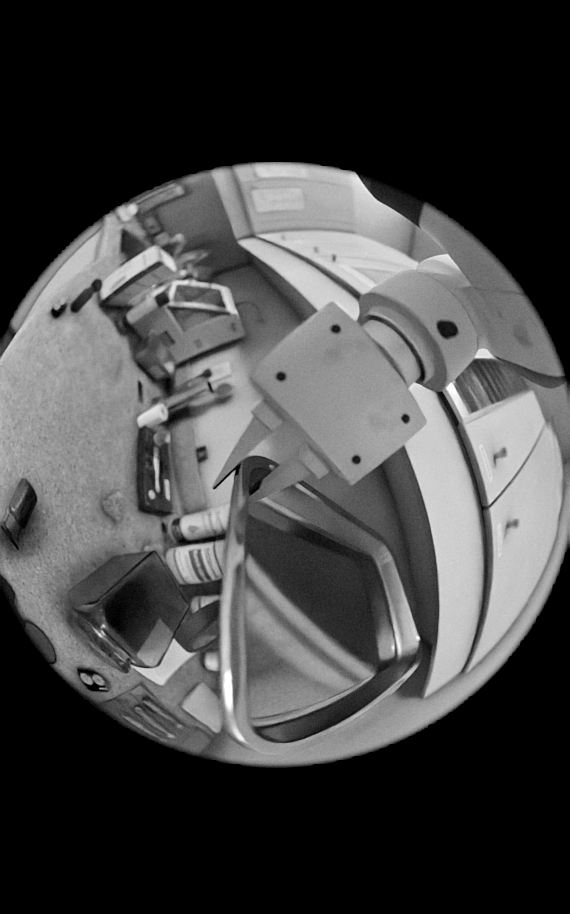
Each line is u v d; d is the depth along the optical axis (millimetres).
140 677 114
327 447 126
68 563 138
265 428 138
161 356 576
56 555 121
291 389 114
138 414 451
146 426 439
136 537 329
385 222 401
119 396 372
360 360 101
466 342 62
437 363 82
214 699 196
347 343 97
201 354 708
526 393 165
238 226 463
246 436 143
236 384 641
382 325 90
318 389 112
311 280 326
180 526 450
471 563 156
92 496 243
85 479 234
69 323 150
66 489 183
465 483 188
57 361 152
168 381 664
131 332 423
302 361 106
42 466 135
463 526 175
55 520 143
